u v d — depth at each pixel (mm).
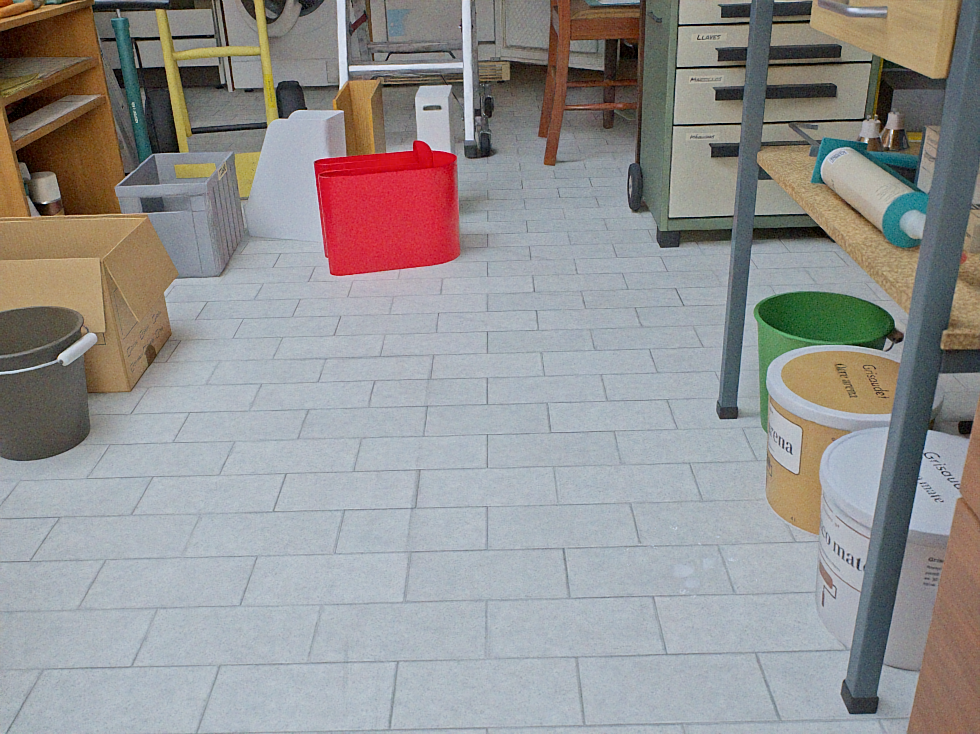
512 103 3922
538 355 1791
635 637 1111
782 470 1270
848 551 1035
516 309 1991
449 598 1182
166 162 2382
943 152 756
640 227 2445
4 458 1511
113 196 2416
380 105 2617
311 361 1798
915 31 783
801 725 987
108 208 2429
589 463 1450
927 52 762
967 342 809
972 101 728
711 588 1184
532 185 2824
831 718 994
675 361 1751
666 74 2125
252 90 4347
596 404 1614
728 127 2165
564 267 2204
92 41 2254
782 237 2343
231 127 3037
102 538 1316
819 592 1119
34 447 1493
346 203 2127
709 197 2235
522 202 2673
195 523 1341
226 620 1159
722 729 986
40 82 1979
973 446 722
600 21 2815
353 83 2638
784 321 1534
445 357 1796
